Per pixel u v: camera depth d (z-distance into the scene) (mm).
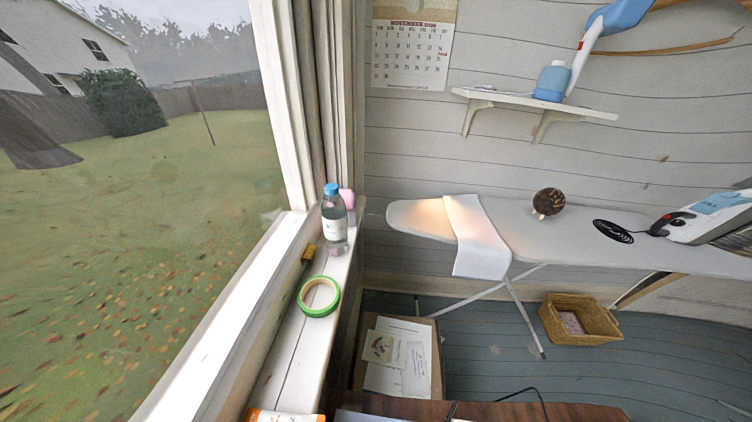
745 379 979
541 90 543
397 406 403
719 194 554
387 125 803
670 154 689
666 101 593
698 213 583
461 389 952
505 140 774
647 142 675
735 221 550
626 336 1109
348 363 1047
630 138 677
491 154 816
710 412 861
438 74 665
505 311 1315
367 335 694
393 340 680
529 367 1013
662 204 821
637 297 1146
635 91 588
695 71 546
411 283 1389
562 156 771
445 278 1339
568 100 646
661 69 548
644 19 492
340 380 862
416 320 743
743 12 486
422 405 403
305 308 390
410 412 393
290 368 320
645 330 1137
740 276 513
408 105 748
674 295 1091
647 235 660
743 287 975
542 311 1232
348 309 1026
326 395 637
